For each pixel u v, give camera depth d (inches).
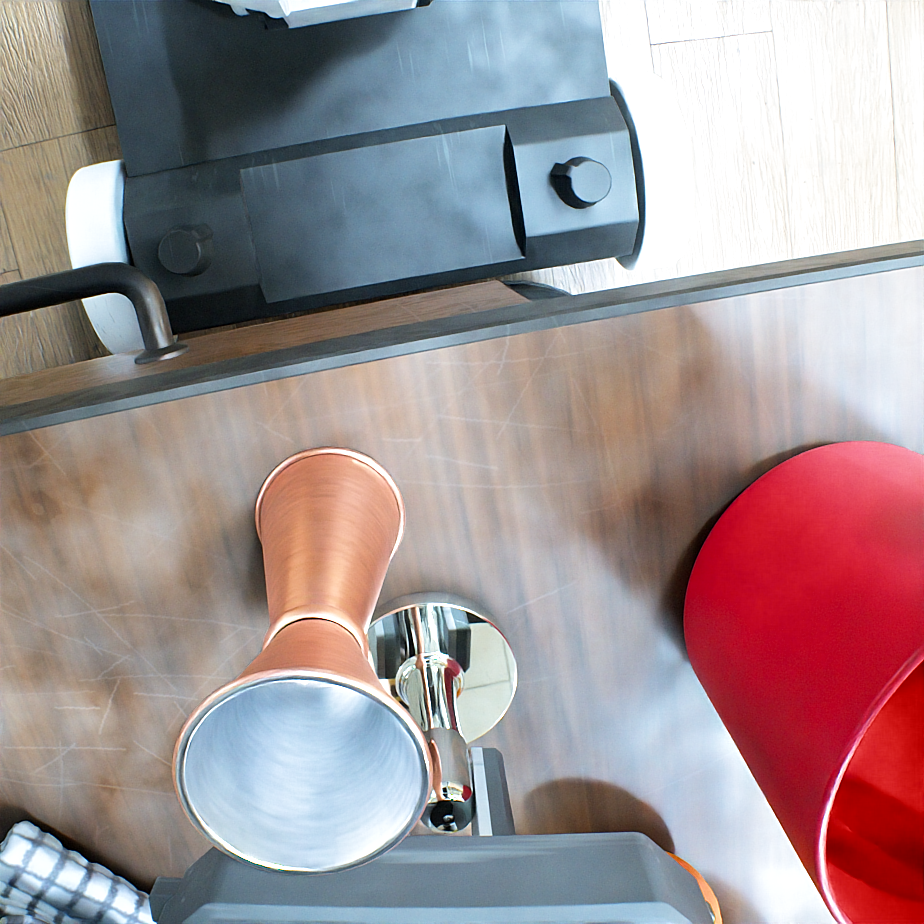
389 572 10.45
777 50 35.68
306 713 6.90
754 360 10.11
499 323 9.73
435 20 28.02
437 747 8.77
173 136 28.28
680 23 34.96
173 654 10.50
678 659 11.29
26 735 10.66
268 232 28.82
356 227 29.09
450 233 29.48
